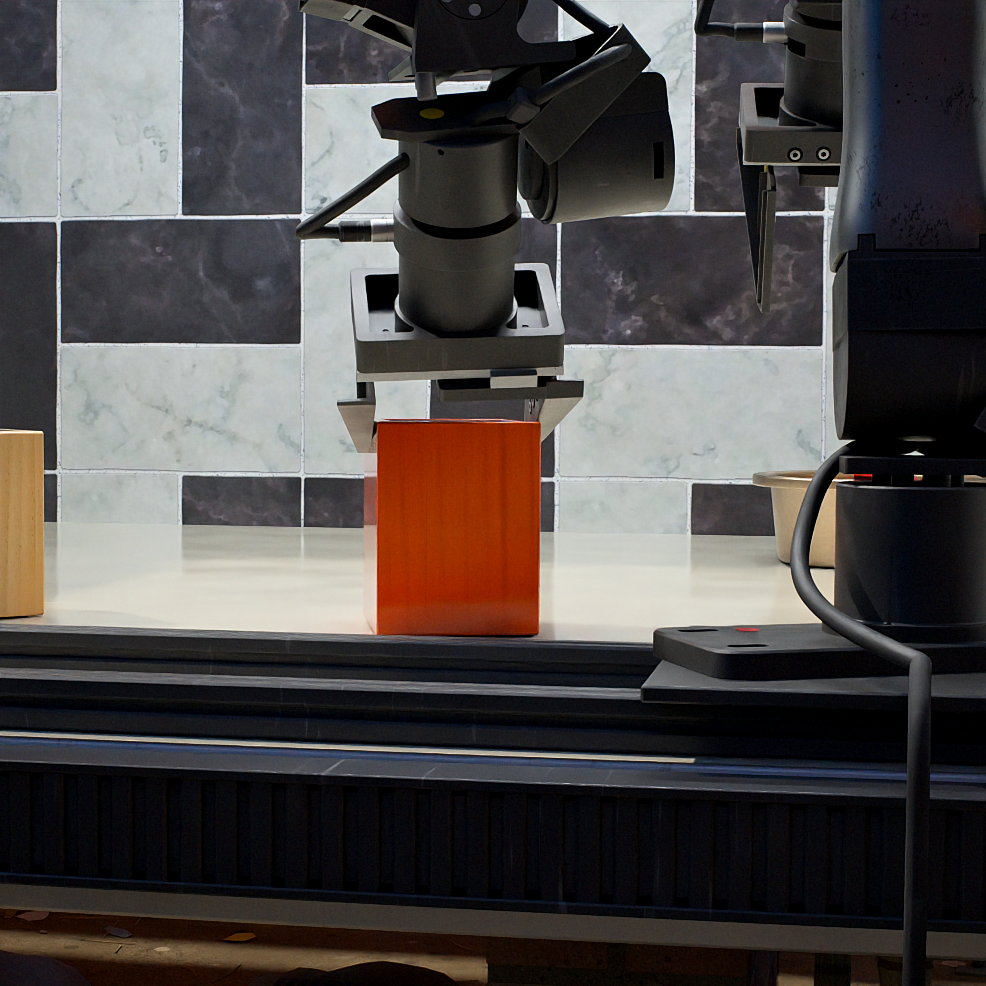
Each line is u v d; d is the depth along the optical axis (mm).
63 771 738
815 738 735
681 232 1822
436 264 1000
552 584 1372
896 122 798
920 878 659
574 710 749
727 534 1828
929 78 798
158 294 1906
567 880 712
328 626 1128
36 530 1155
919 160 795
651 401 1833
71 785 742
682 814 704
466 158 971
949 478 787
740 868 699
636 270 1830
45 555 1567
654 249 1826
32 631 929
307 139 1875
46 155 1918
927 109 797
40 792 744
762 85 1184
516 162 995
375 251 1869
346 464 1883
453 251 995
